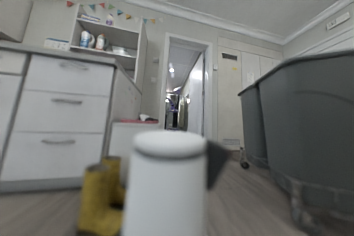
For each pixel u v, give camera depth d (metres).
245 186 0.567
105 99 0.499
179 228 0.156
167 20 1.331
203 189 0.206
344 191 0.313
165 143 0.176
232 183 0.589
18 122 0.418
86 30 0.890
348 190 0.317
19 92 0.435
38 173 0.413
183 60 2.189
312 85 0.374
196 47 1.449
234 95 1.420
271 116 0.501
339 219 0.388
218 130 1.302
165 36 1.280
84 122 0.468
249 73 1.527
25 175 0.404
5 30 0.860
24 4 0.960
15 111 0.428
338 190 0.317
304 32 1.485
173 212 0.156
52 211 0.361
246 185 0.577
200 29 1.428
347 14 1.120
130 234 0.168
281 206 0.437
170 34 1.299
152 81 1.182
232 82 1.439
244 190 0.531
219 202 0.442
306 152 0.364
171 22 1.340
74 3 1.103
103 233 0.287
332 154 0.338
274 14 1.338
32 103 0.435
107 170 0.334
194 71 1.922
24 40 0.969
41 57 0.462
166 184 0.160
